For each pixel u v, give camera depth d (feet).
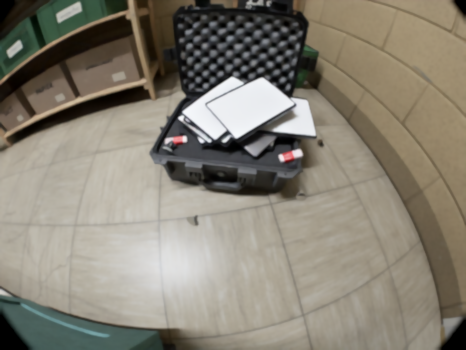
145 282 1.129
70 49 2.172
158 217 1.506
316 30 2.598
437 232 1.028
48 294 0.789
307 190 1.735
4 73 1.055
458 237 0.719
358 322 0.874
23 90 1.541
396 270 1.113
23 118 1.939
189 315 1.001
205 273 1.229
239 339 0.892
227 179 1.604
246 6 2.499
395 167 1.729
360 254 1.284
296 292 1.129
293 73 1.631
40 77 1.601
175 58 1.677
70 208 1.447
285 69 1.597
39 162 1.833
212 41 1.441
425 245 1.171
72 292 0.906
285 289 1.150
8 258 0.789
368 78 1.877
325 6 2.062
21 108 1.760
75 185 1.640
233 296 1.120
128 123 2.359
